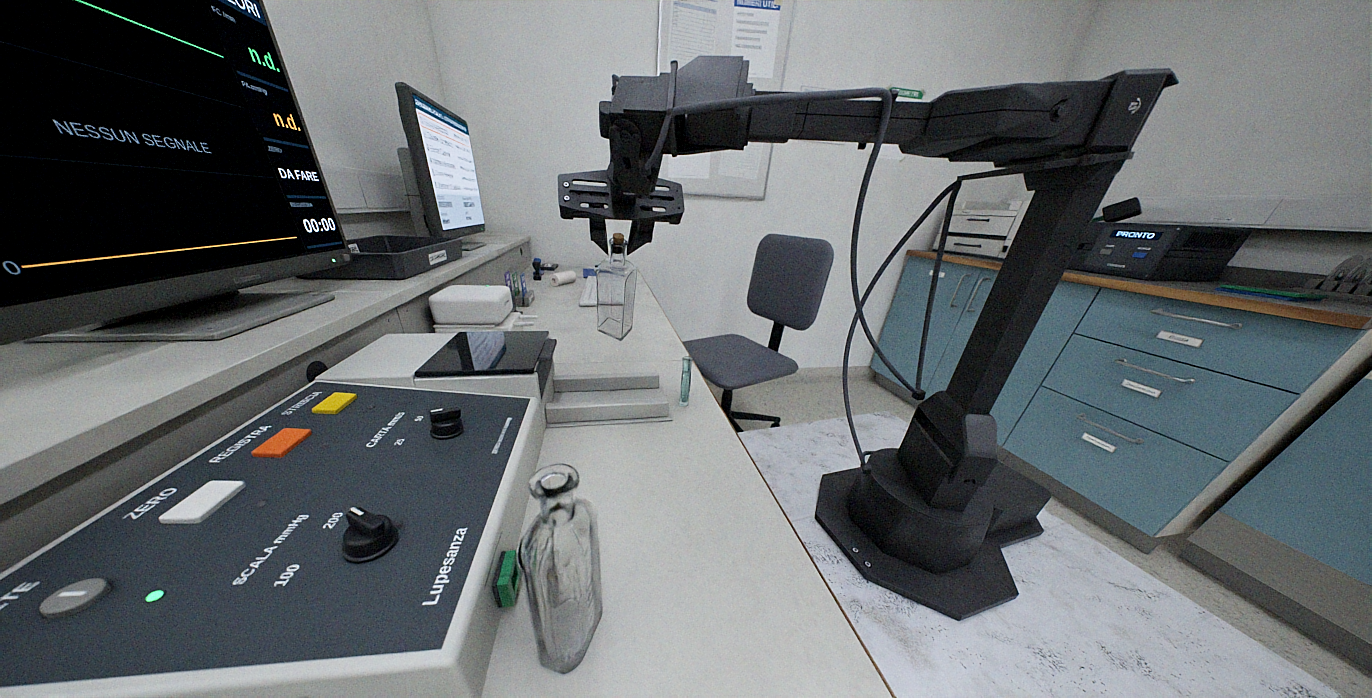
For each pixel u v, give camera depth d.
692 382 0.629
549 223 1.675
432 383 0.405
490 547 0.246
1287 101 1.220
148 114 0.323
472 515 0.264
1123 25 1.592
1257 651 0.326
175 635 0.171
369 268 0.623
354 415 0.338
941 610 0.342
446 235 0.941
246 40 0.416
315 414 0.328
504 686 0.223
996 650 0.316
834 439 0.604
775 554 0.319
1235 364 1.008
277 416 0.316
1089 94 0.212
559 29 1.371
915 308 2.035
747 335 2.151
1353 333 0.848
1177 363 1.110
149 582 0.187
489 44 1.355
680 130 0.305
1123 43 1.593
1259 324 0.969
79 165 0.279
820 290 1.364
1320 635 0.991
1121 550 1.243
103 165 0.293
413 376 0.401
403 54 1.106
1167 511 1.140
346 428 0.320
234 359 0.320
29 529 0.206
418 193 0.970
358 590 0.204
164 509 0.223
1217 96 1.357
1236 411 1.009
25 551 0.204
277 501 0.243
